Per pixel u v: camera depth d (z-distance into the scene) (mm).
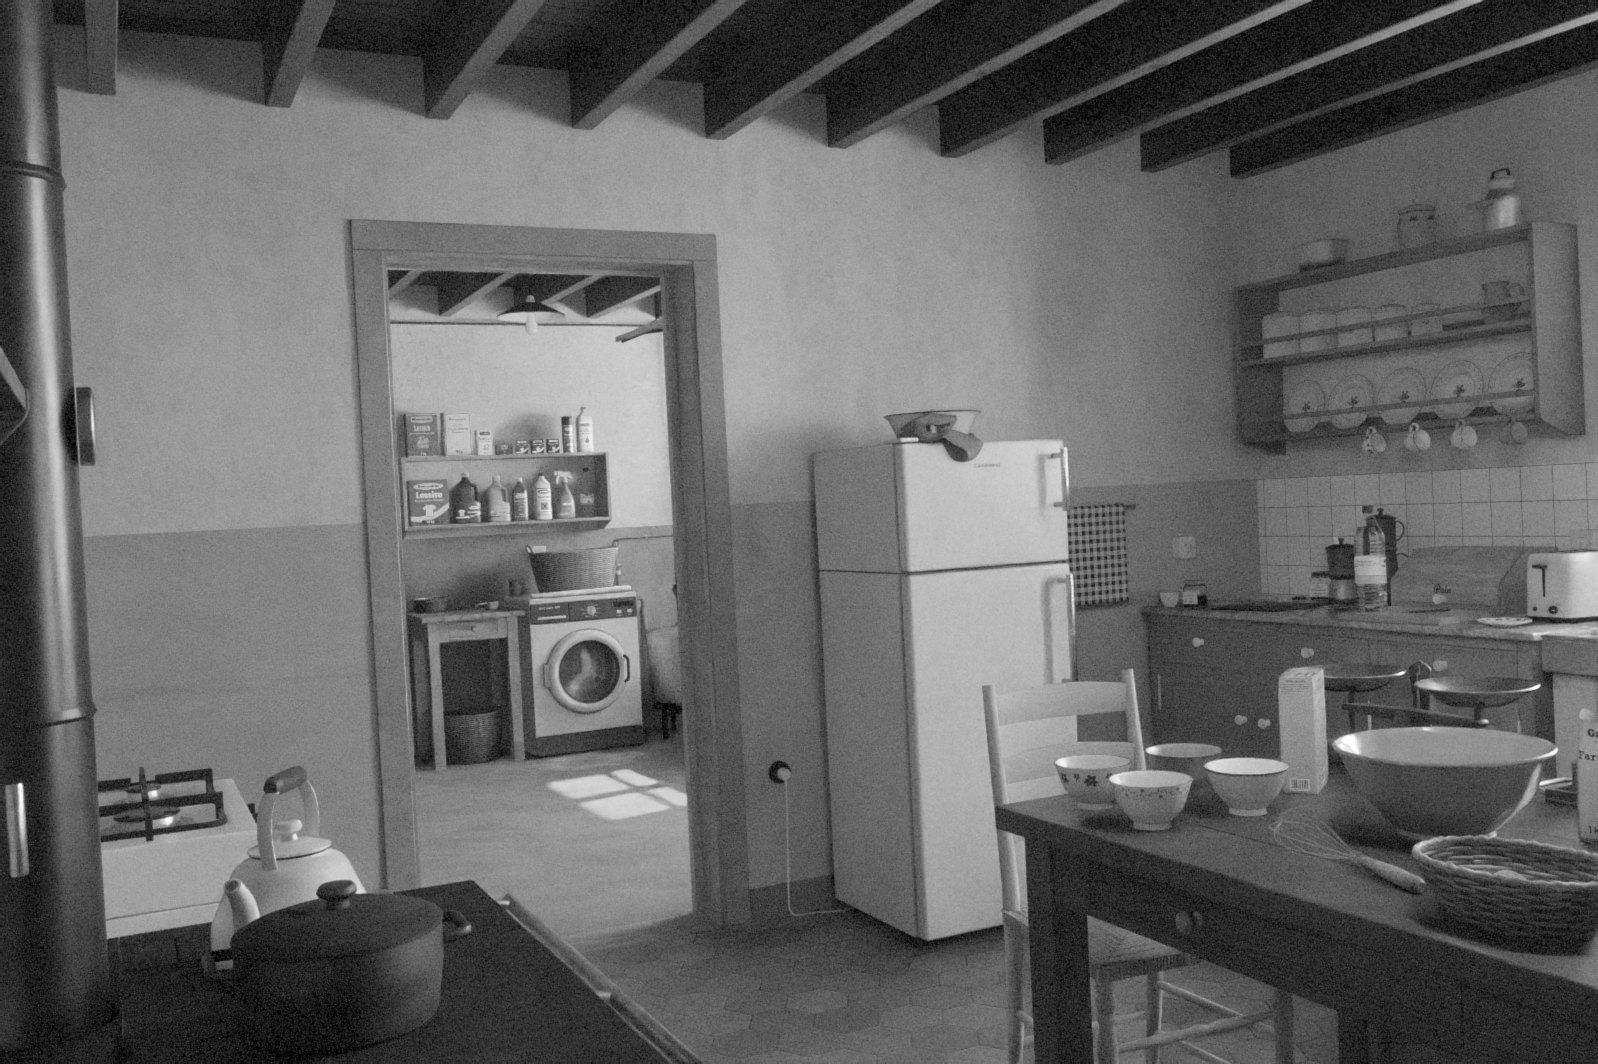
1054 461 4181
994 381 4819
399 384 7748
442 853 5490
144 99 3654
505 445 7855
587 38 3882
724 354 4375
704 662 4371
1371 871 1901
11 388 980
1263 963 1918
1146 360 5112
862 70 4297
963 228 4767
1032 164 4895
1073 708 2983
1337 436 4925
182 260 3692
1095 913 2247
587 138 4184
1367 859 1873
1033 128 4898
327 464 3850
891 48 4100
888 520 4043
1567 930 1572
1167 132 4973
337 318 3864
